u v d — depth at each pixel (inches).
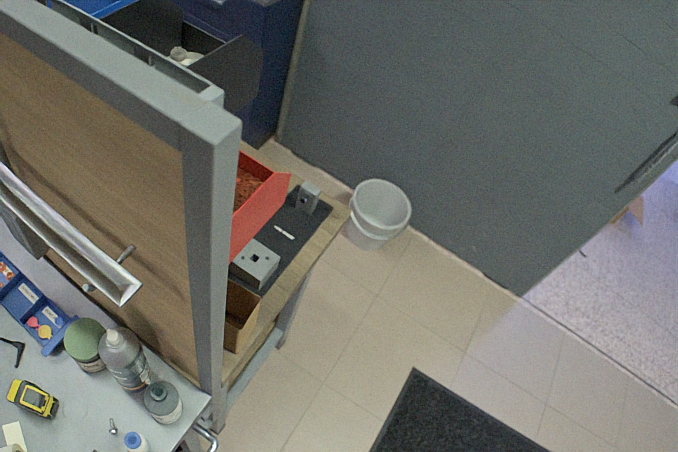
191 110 11.10
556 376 80.99
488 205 77.62
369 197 86.68
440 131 72.67
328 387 69.63
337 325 75.99
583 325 89.71
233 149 11.83
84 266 17.60
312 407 67.21
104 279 17.57
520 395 76.91
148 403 26.42
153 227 16.59
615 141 57.41
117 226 18.76
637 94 51.38
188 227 14.40
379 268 84.52
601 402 80.10
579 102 56.84
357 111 78.67
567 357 84.09
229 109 20.80
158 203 14.98
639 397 82.98
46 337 29.53
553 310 89.79
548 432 73.98
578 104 57.11
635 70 49.54
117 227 18.84
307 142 90.32
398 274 84.86
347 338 75.13
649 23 44.76
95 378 29.53
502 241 81.34
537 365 81.34
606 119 56.15
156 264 19.15
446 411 71.75
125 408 29.05
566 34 51.69
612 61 50.57
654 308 98.84
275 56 74.20
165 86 11.36
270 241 39.36
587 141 59.91
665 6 42.32
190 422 29.84
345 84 75.93
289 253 39.19
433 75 66.36
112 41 13.42
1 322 29.35
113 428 27.66
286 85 86.13
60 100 13.96
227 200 13.53
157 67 13.19
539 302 90.08
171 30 21.10
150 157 13.18
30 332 28.70
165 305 22.61
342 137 84.67
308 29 71.74
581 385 81.21
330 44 71.75
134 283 17.86
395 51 66.80
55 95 13.93
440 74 65.63
